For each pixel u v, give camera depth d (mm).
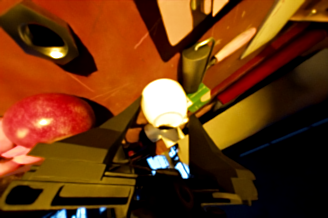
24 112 68
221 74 301
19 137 67
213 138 536
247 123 464
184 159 613
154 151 663
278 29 226
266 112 432
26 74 77
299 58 2222
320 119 3203
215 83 344
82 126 92
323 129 2700
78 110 90
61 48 72
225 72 304
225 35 161
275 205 1677
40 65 77
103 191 53
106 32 81
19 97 87
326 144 2208
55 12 61
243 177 68
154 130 286
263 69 338
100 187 53
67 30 60
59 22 58
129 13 79
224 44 180
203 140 101
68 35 62
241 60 288
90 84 112
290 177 1981
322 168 1791
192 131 120
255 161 3114
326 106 3380
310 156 2160
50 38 68
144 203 72
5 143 86
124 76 127
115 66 110
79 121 89
